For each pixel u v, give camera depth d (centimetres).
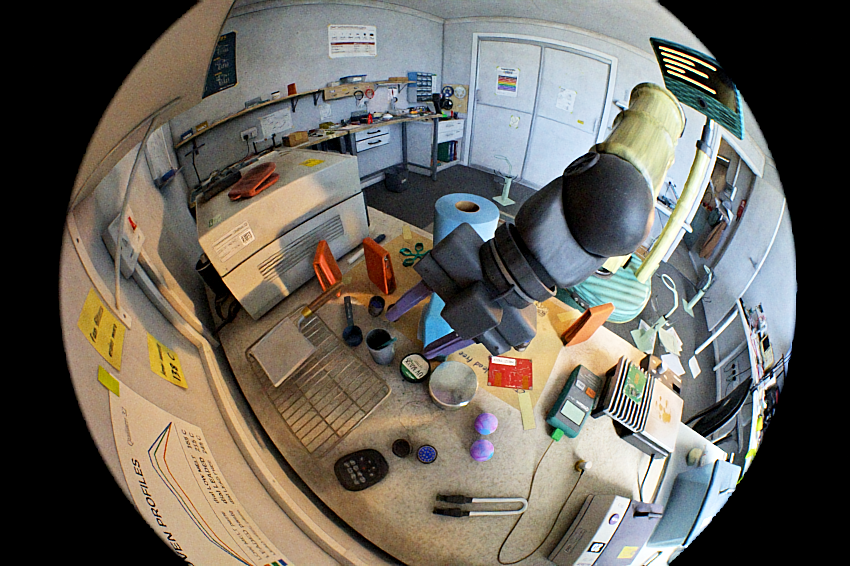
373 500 23.6
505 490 24.6
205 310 45.1
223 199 35.2
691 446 17.7
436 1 101.7
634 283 51.3
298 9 60.6
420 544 18.4
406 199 239.9
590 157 10.8
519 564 13.7
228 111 94.2
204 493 6.7
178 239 45.4
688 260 204.4
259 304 42.0
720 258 117.1
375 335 38.9
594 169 10.4
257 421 32.2
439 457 29.0
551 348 41.5
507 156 275.2
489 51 177.7
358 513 21.7
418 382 37.1
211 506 6.0
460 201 40.7
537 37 128.0
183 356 21.3
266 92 109.6
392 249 60.6
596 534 11.1
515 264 14.5
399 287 51.8
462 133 286.0
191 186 102.8
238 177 41.5
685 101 13.5
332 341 38.4
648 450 21.3
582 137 194.8
